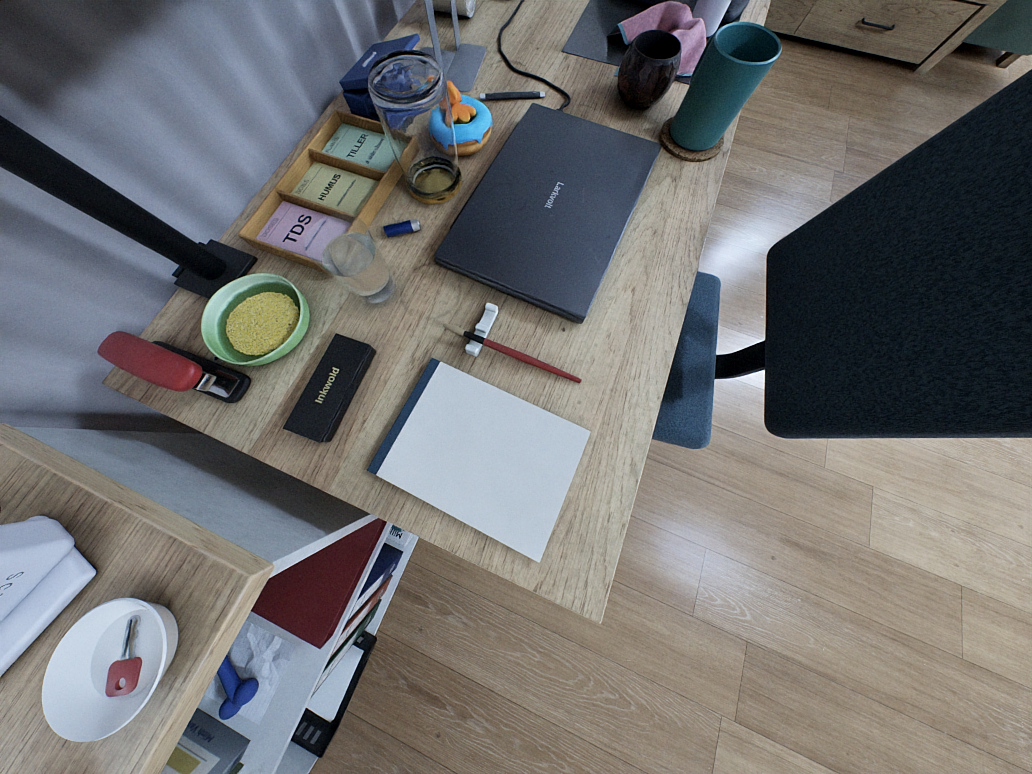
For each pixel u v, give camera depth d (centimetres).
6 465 23.5
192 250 31.0
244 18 33.1
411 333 33.1
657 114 42.5
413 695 82.5
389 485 28.6
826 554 91.5
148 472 29.1
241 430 30.1
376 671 84.0
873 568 90.4
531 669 83.9
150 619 20.1
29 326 27.4
